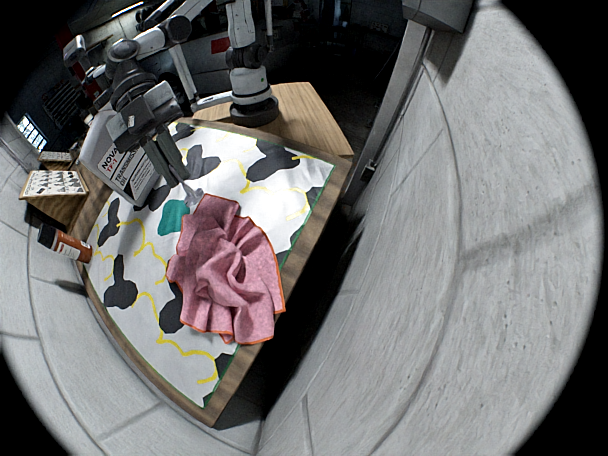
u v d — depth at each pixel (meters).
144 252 0.299
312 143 0.446
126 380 0.169
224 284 0.247
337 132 0.464
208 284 0.253
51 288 0.140
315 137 0.455
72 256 0.222
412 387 0.067
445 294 0.087
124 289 0.269
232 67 0.319
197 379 0.218
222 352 0.239
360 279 0.305
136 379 0.194
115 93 0.093
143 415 0.124
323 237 1.235
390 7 1.364
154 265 0.289
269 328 0.246
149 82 0.118
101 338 0.205
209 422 0.184
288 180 0.346
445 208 0.122
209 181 0.351
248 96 0.389
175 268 0.265
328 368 0.206
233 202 0.320
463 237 0.087
